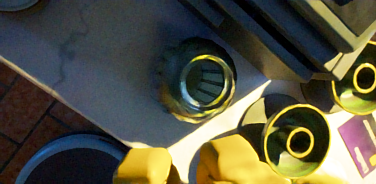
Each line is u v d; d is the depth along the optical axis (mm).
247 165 88
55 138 1100
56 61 309
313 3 232
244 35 271
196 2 254
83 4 310
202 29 342
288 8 247
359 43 245
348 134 403
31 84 1147
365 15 236
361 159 412
